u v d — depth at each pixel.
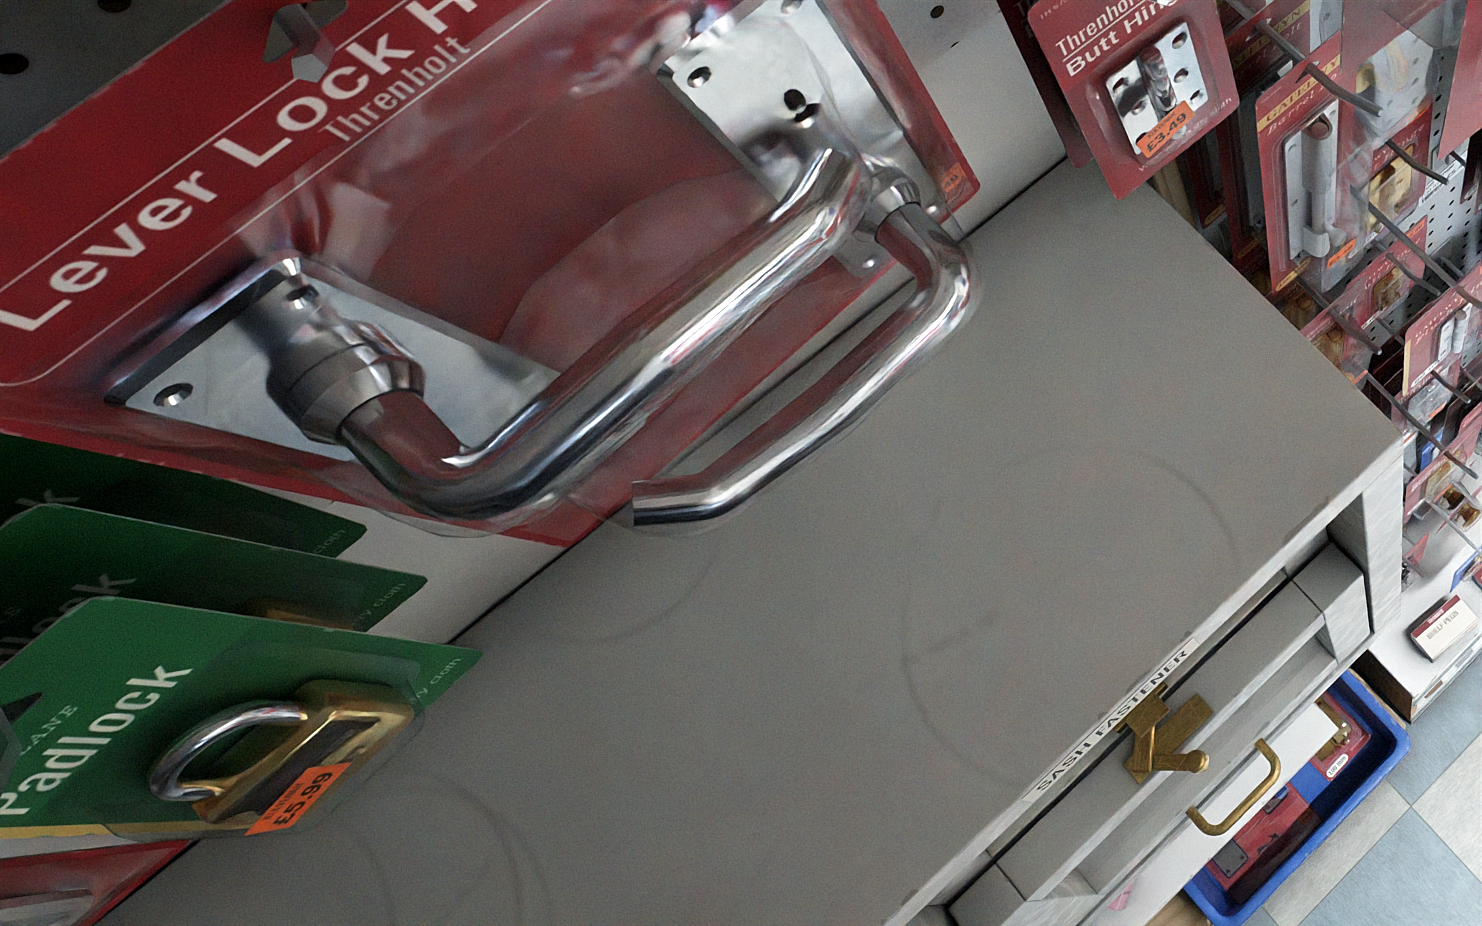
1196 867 1.558
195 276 0.247
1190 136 0.483
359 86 0.245
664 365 0.289
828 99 0.352
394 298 0.284
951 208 0.473
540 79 0.279
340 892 0.561
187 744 0.314
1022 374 0.652
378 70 0.246
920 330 0.393
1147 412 0.644
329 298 0.266
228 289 0.251
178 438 0.272
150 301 0.243
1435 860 2.322
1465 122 0.468
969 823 0.572
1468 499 1.817
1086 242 0.680
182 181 0.231
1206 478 0.632
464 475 0.277
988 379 0.651
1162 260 0.676
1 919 0.342
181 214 0.236
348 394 0.277
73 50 0.317
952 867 0.574
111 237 0.228
